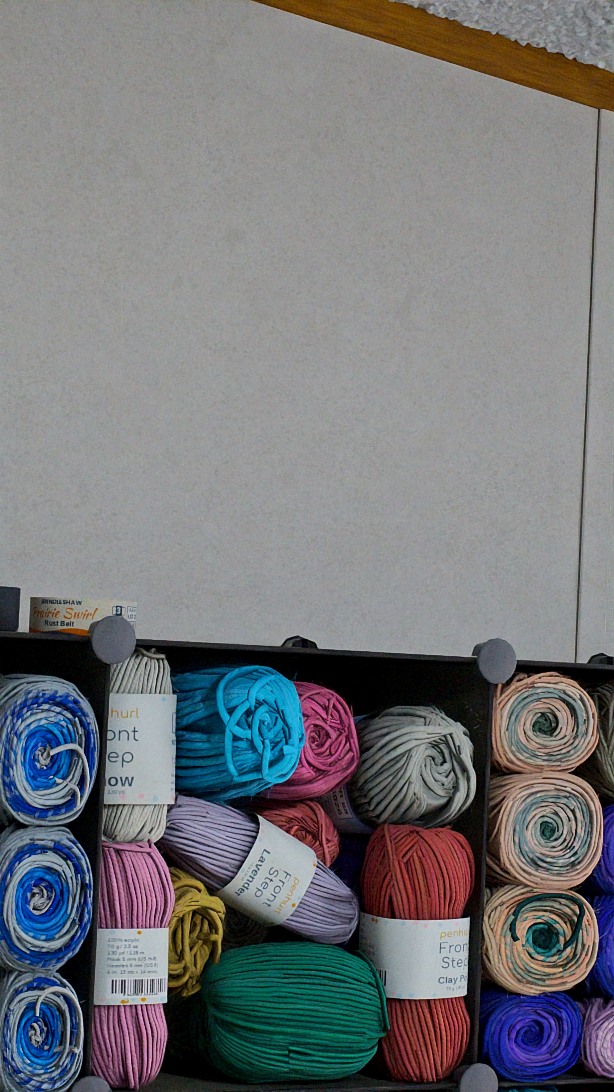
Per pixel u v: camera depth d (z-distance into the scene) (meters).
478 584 2.359
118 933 1.787
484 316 2.369
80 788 1.759
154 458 2.207
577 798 1.945
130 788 1.807
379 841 1.914
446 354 2.349
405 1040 1.883
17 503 2.147
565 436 2.409
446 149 2.354
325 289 2.291
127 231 2.200
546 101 2.407
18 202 2.154
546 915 1.934
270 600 2.257
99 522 2.182
